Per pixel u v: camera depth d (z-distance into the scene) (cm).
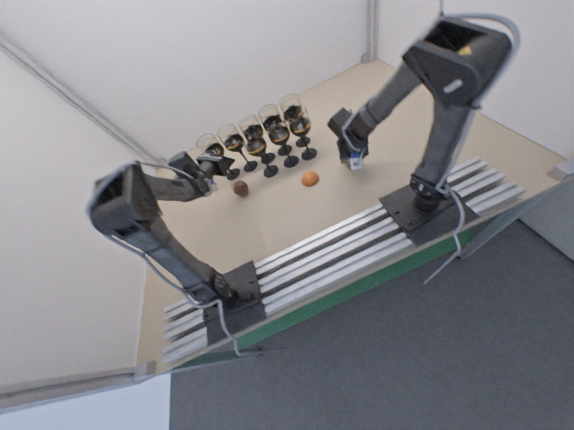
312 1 92.9
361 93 105.1
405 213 59.9
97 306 63.0
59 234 62.4
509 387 94.3
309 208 77.2
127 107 98.4
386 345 114.2
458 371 101.3
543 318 102.6
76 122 86.5
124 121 102.1
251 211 84.7
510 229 126.3
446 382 100.5
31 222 57.6
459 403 96.0
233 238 80.1
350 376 111.7
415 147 78.0
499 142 69.3
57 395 45.1
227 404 120.9
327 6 96.1
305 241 66.1
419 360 107.3
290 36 99.7
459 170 64.5
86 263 65.5
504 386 94.8
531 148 65.2
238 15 87.9
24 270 52.0
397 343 113.3
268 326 114.2
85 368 54.2
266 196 86.7
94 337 58.9
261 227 79.0
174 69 93.9
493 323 106.7
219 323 59.6
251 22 91.0
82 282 62.2
